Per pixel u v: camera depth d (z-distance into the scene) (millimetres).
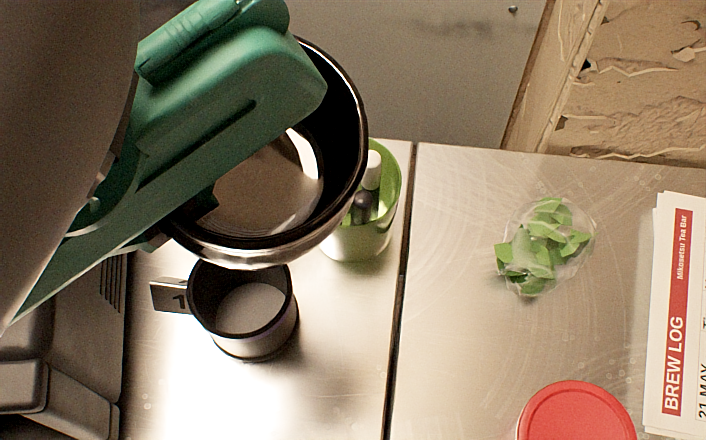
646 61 661
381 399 714
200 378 724
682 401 685
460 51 879
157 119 311
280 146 499
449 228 773
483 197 784
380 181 692
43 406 531
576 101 724
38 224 153
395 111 1011
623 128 760
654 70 668
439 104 984
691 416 680
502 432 702
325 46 900
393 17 838
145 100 313
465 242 767
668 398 686
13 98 137
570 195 783
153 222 377
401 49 888
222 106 326
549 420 647
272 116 356
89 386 627
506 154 800
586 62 667
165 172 345
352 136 439
